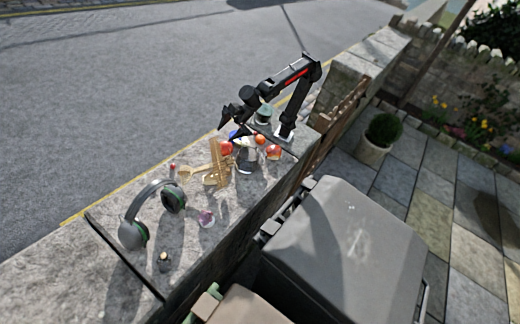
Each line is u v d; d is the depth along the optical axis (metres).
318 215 0.922
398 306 0.770
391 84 4.104
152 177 0.981
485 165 3.427
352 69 2.247
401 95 4.095
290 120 1.209
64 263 0.713
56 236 0.756
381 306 0.749
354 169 2.746
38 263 0.698
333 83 2.418
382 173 2.806
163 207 0.903
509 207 2.912
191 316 0.674
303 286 0.768
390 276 0.824
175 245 0.821
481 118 3.630
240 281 1.681
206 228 0.887
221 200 0.982
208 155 1.126
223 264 1.280
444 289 1.982
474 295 2.008
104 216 0.831
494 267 2.250
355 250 0.859
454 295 1.968
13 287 0.650
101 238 0.790
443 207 2.648
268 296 1.030
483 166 3.410
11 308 0.620
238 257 1.581
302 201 1.000
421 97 3.944
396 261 0.869
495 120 3.550
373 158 2.756
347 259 0.829
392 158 3.051
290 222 0.907
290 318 1.006
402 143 3.337
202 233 0.871
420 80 3.538
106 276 0.715
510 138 3.555
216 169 0.915
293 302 0.902
